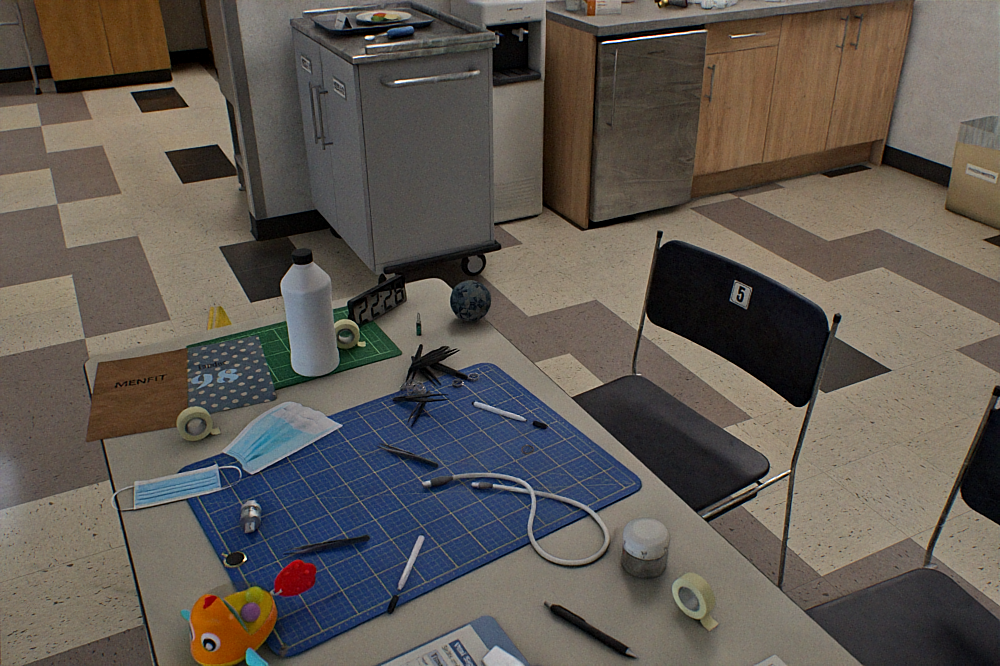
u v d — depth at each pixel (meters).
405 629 1.136
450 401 1.582
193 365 1.693
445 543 1.268
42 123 5.723
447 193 3.421
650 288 2.141
